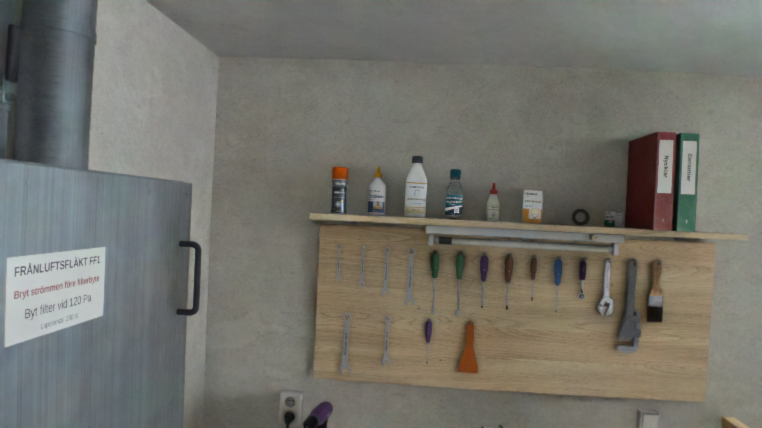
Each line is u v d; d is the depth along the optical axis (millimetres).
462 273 2062
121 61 1460
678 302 2008
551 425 2071
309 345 2133
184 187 1072
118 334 853
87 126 1027
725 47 1712
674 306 2009
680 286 2007
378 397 2116
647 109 2042
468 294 2061
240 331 2152
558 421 2069
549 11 1509
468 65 2087
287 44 1951
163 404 1020
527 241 1901
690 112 2031
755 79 2013
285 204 2137
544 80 2067
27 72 961
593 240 1821
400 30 1741
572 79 2060
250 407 2150
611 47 1792
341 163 2121
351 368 2092
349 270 2091
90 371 780
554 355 2040
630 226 1981
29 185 639
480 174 2085
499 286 2053
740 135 2018
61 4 966
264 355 2146
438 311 2069
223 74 2152
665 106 2037
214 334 2159
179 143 1844
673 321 2009
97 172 778
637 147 1948
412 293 2075
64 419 722
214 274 2158
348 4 1537
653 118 2040
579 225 1951
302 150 2132
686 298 2006
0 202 594
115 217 831
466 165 2089
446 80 2093
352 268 2090
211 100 2102
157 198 963
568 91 2062
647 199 1839
